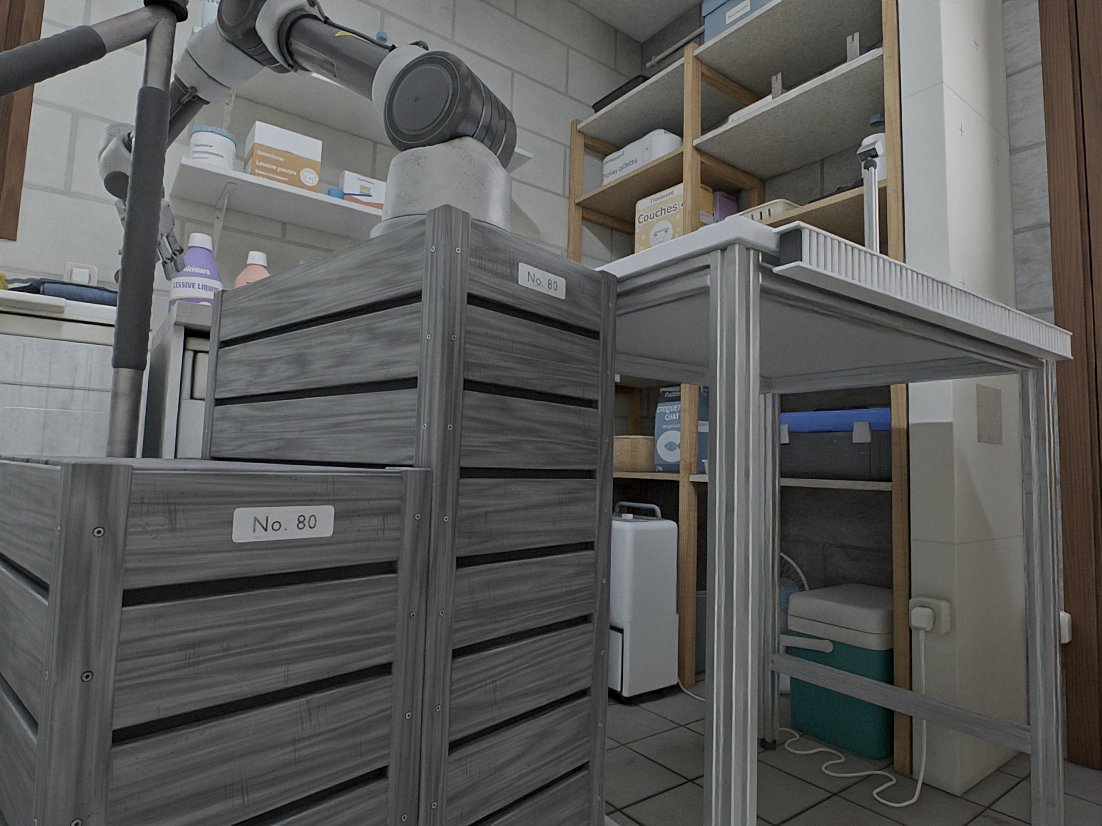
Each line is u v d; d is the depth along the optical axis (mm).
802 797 1235
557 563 648
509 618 593
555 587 644
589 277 705
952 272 1348
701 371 1373
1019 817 1174
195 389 1153
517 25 2382
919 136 1409
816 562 1953
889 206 1463
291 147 1681
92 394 1038
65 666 336
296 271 724
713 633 605
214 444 834
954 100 1408
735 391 605
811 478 1675
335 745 455
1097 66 1474
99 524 350
